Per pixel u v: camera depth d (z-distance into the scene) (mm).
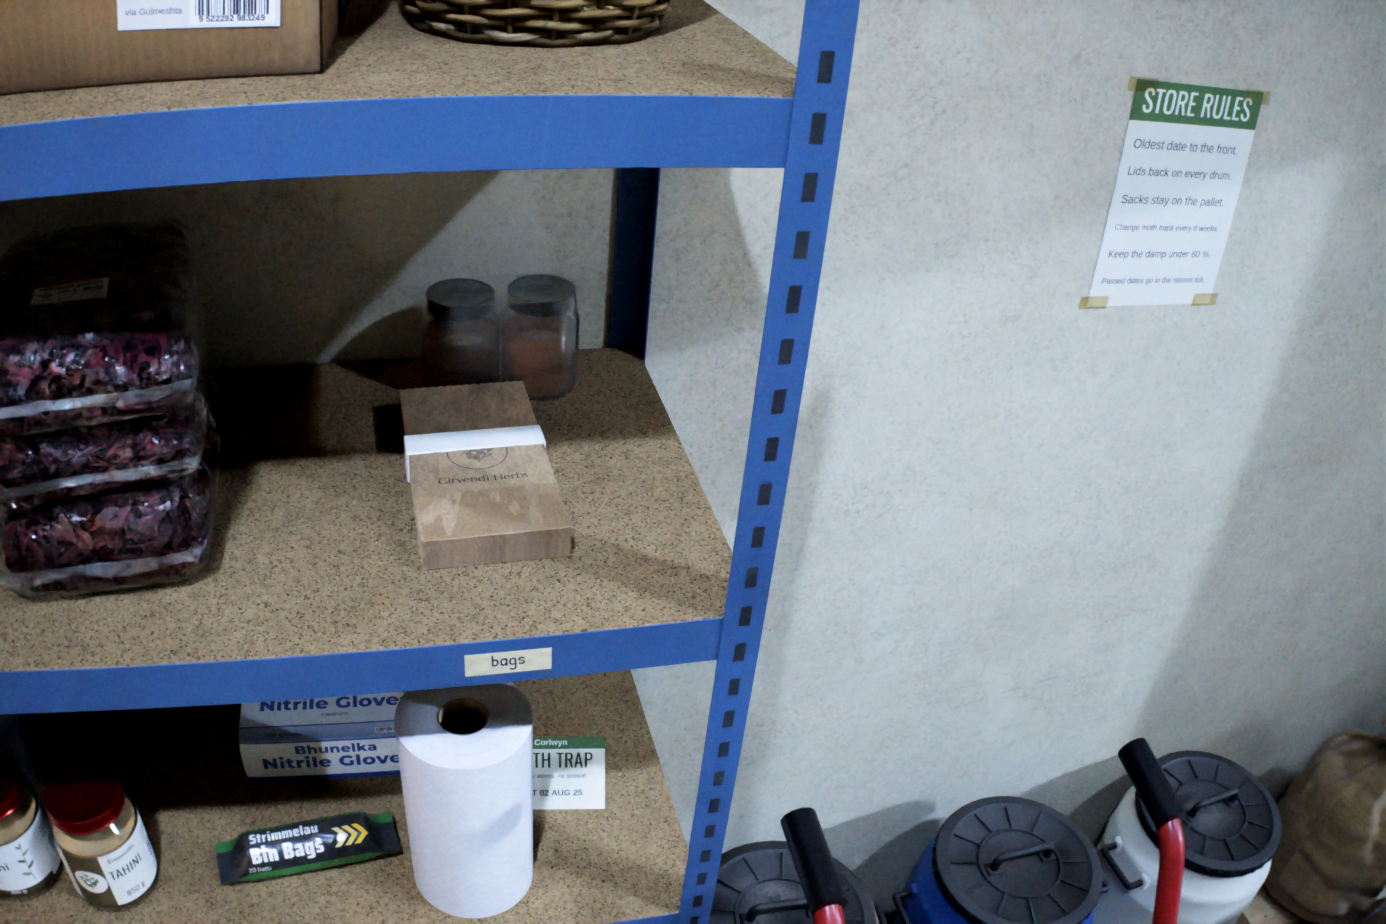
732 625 865
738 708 919
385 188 1069
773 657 1553
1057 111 1201
